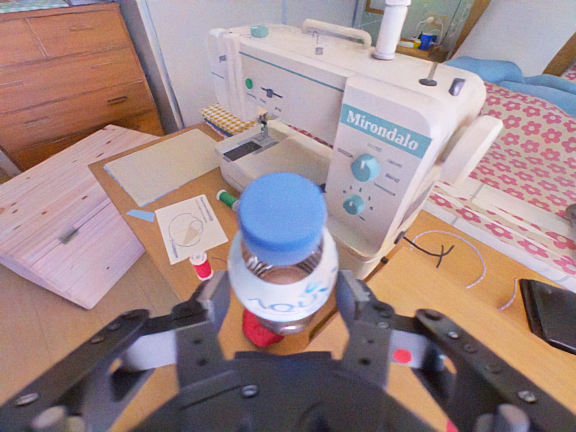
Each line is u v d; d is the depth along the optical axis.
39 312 1.102
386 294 0.241
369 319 0.093
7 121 1.218
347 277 0.132
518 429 0.055
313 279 0.114
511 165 0.911
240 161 0.482
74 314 1.098
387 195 0.288
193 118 1.746
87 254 1.019
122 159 0.627
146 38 1.333
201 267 0.385
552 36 1.411
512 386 0.064
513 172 0.882
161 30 1.346
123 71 1.428
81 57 1.276
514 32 1.493
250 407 0.059
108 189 0.558
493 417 0.064
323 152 0.507
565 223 0.696
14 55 1.122
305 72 0.299
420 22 1.962
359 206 0.313
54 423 0.055
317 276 0.115
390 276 0.254
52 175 1.098
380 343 0.073
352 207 0.319
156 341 0.093
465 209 0.654
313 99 0.311
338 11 2.179
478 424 0.062
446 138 0.237
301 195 0.091
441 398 0.083
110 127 1.383
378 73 0.264
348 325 0.119
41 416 0.056
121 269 1.205
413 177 0.254
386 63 0.286
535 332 0.357
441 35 1.977
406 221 0.367
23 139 1.293
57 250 0.906
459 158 0.238
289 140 0.536
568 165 0.906
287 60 0.309
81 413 0.067
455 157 0.240
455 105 0.232
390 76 0.258
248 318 0.336
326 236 0.124
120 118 1.550
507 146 0.988
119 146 1.258
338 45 0.333
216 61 0.412
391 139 0.250
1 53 1.094
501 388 0.063
